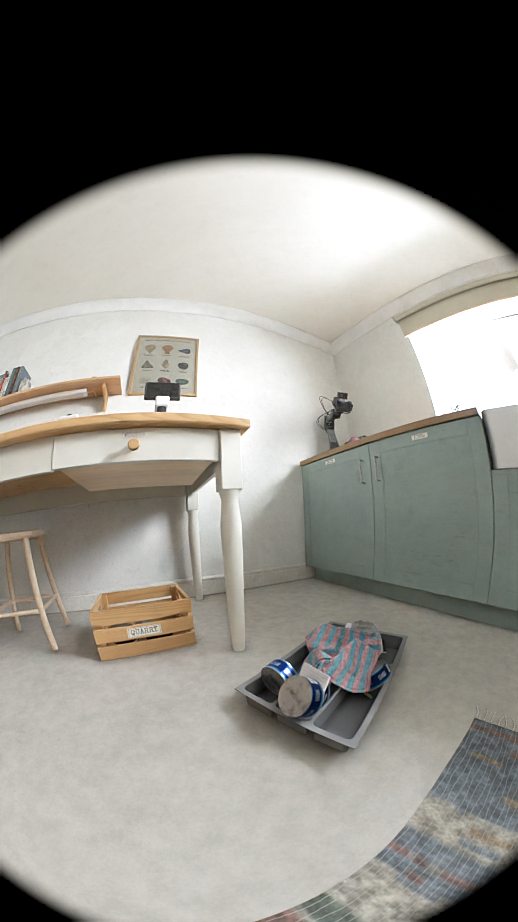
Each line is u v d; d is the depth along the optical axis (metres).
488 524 0.565
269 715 0.435
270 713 0.433
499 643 0.461
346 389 1.727
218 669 0.642
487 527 0.571
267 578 1.623
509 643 0.432
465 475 0.626
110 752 0.296
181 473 0.804
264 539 1.600
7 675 0.419
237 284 0.905
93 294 0.649
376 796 0.194
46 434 0.417
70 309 0.675
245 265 0.709
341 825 0.159
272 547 1.632
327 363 1.708
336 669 0.467
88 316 0.802
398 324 0.968
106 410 1.068
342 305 1.048
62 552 1.070
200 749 0.344
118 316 0.912
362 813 0.170
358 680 0.456
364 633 0.563
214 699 0.505
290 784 0.258
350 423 1.802
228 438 0.646
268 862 0.113
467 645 0.530
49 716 0.337
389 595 1.141
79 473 0.578
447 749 0.224
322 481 1.463
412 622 0.802
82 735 0.318
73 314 0.726
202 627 0.956
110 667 0.612
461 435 0.593
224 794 0.242
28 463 0.419
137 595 0.930
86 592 1.140
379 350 1.251
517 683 0.265
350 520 1.286
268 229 0.364
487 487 0.544
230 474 0.662
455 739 0.236
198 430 0.615
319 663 0.486
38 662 0.549
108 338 0.940
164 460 0.594
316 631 0.639
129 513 1.223
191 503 1.261
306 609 1.107
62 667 0.559
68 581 1.098
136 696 0.492
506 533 0.495
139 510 1.246
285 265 0.698
